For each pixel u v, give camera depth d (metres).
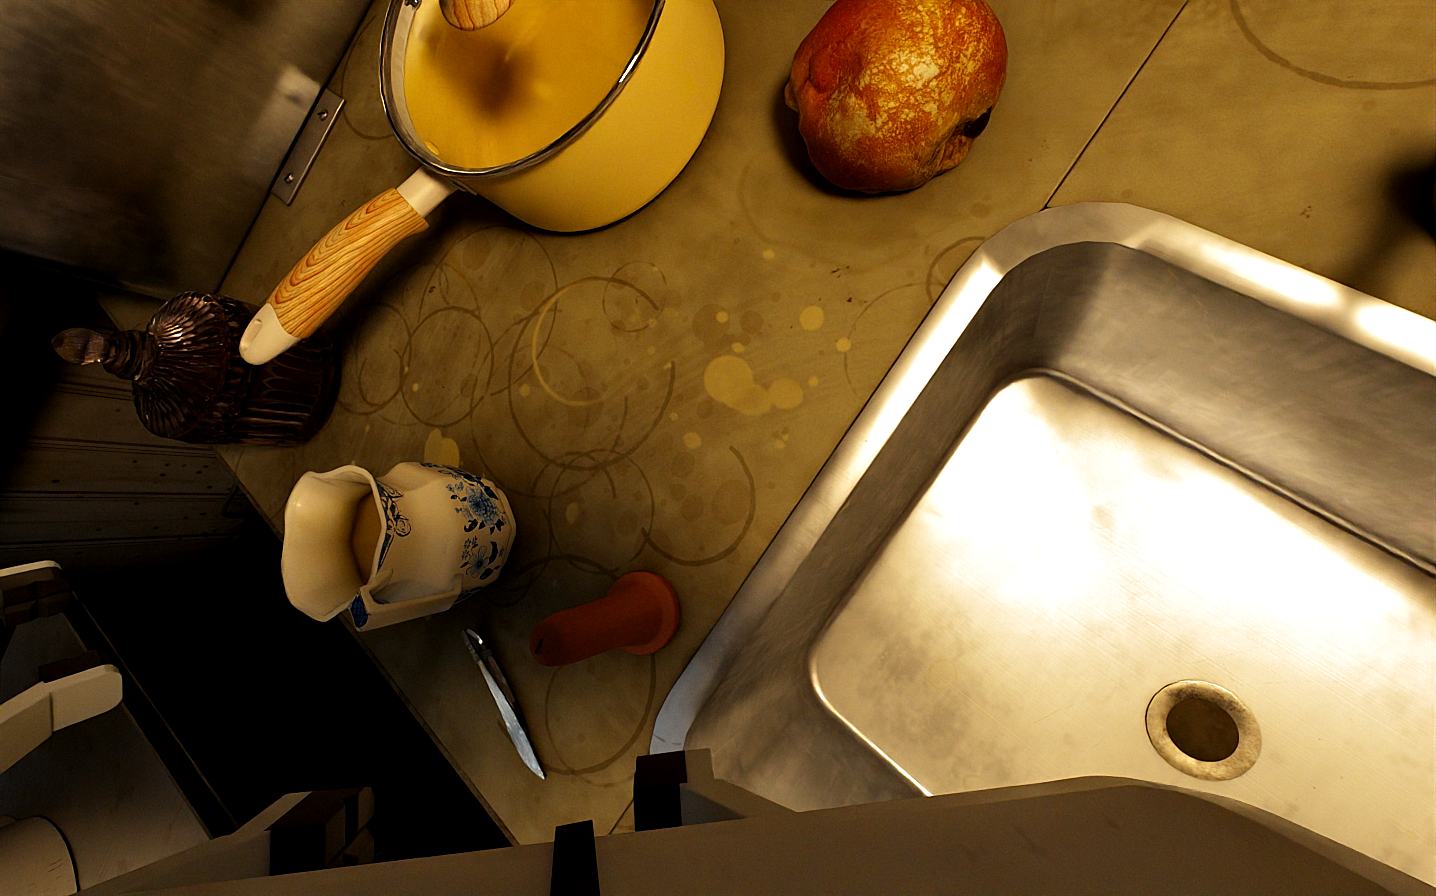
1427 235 0.234
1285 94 0.257
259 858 0.097
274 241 0.511
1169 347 0.327
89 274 0.462
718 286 0.347
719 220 0.352
